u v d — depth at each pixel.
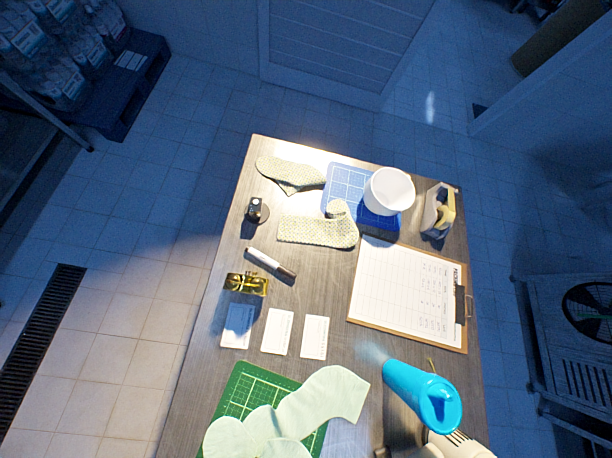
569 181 1.960
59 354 0.954
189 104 1.494
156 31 1.489
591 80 1.332
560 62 1.293
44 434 0.866
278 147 0.562
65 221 1.127
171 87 1.512
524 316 1.431
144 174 1.281
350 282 0.481
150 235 1.180
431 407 0.310
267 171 0.527
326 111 1.698
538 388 1.292
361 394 0.413
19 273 1.021
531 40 2.247
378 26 1.229
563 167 2.009
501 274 1.505
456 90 2.089
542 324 1.278
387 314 0.469
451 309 0.499
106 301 1.048
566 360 1.146
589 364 1.063
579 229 1.786
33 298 1.000
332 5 1.174
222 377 0.385
